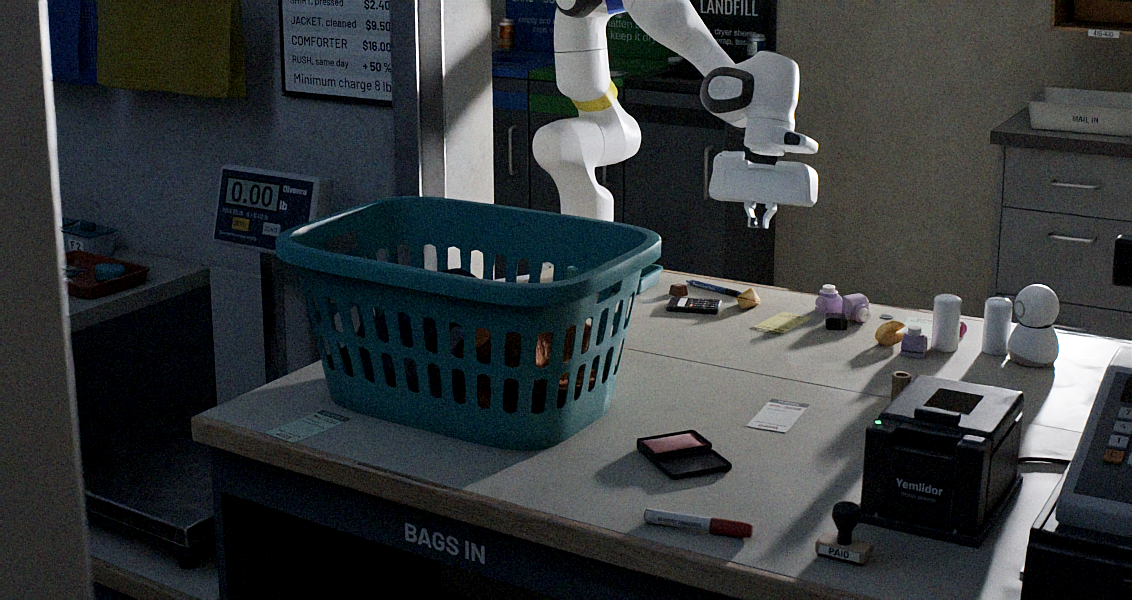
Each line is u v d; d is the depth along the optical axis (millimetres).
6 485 417
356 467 1985
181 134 2977
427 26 2548
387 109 2640
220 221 2736
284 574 2362
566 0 2903
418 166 2516
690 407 2146
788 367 2290
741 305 2590
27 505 424
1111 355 2255
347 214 2322
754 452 1972
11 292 413
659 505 1826
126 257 3064
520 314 1933
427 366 2053
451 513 1895
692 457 1959
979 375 2207
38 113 415
